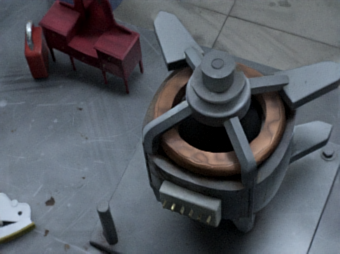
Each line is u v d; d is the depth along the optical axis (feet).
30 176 2.789
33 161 2.818
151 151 2.243
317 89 2.228
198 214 2.280
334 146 2.743
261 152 2.181
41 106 2.932
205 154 2.185
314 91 2.226
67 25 2.820
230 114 2.119
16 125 2.897
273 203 2.648
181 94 2.328
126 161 2.797
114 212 2.665
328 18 6.595
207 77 2.058
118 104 2.918
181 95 2.332
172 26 2.367
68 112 2.913
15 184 2.776
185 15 6.697
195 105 2.135
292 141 2.359
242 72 2.123
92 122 2.885
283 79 2.235
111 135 2.854
